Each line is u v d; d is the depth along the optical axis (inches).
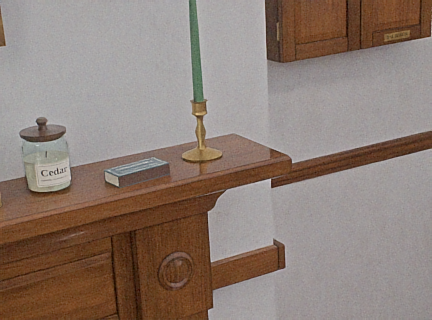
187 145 72.61
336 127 106.84
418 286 121.34
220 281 77.79
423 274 121.26
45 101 66.09
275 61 95.98
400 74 110.01
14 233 57.97
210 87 73.25
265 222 79.87
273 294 82.49
